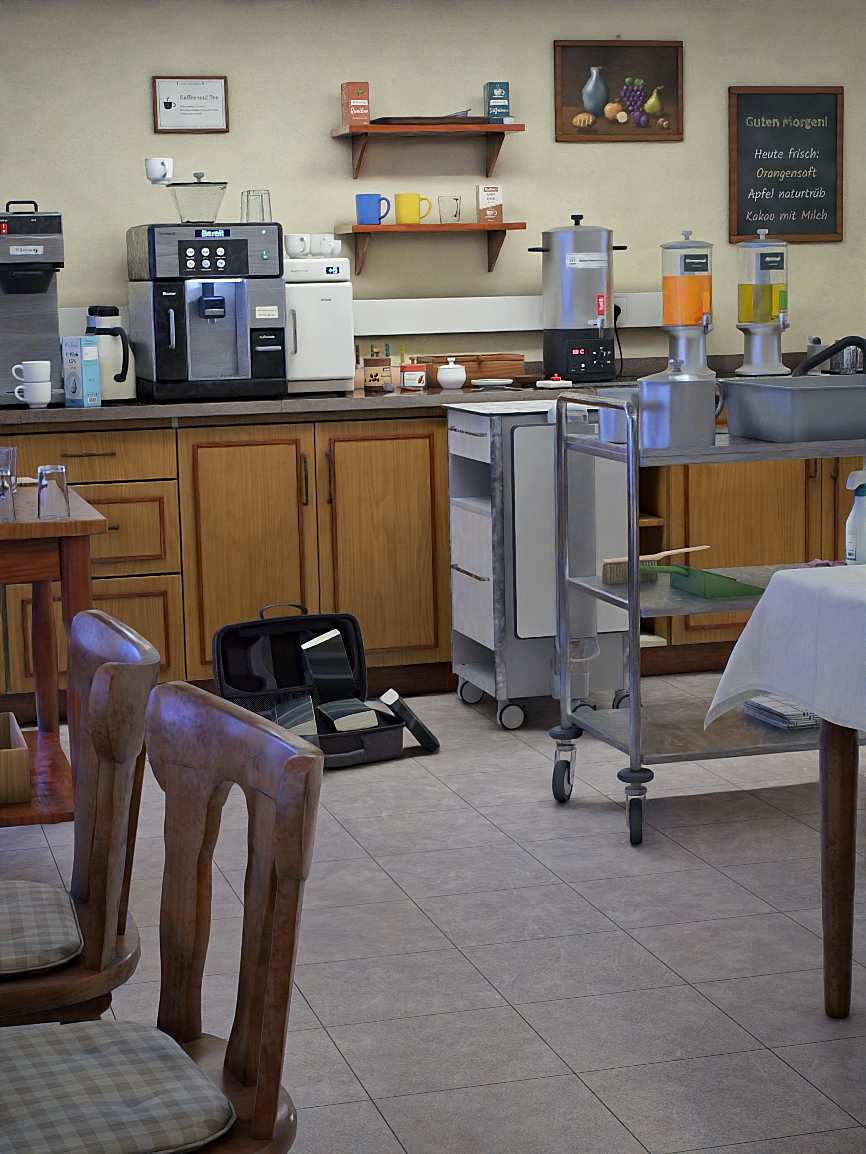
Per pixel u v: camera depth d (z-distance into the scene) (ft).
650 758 15.031
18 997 7.885
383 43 21.742
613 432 15.799
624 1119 10.298
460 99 22.038
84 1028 7.237
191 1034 7.313
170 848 7.371
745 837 15.323
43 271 19.646
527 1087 10.729
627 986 12.203
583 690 18.955
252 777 7.034
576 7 22.241
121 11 20.995
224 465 19.776
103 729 7.782
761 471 21.256
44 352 20.479
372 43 21.712
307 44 21.534
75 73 20.955
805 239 23.224
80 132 21.044
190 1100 6.579
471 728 19.190
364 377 21.003
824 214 23.267
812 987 12.115
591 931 13.231
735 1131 10.125
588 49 22.289
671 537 21.112
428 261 22.177
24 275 19.489
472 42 21.992
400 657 20.506
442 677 20.874
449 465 19.996
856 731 11.380
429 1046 11.329
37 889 8.902
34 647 15.941
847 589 10.742
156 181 19.718
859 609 10.452
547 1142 10.047
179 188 21.380
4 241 19.457
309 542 20.108
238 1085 6.902
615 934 13.161
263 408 19.750
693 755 15.119
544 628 18.674
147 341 19.929
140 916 13.758
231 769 7.152
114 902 8.117
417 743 18.629
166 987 7.374
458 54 21.969
